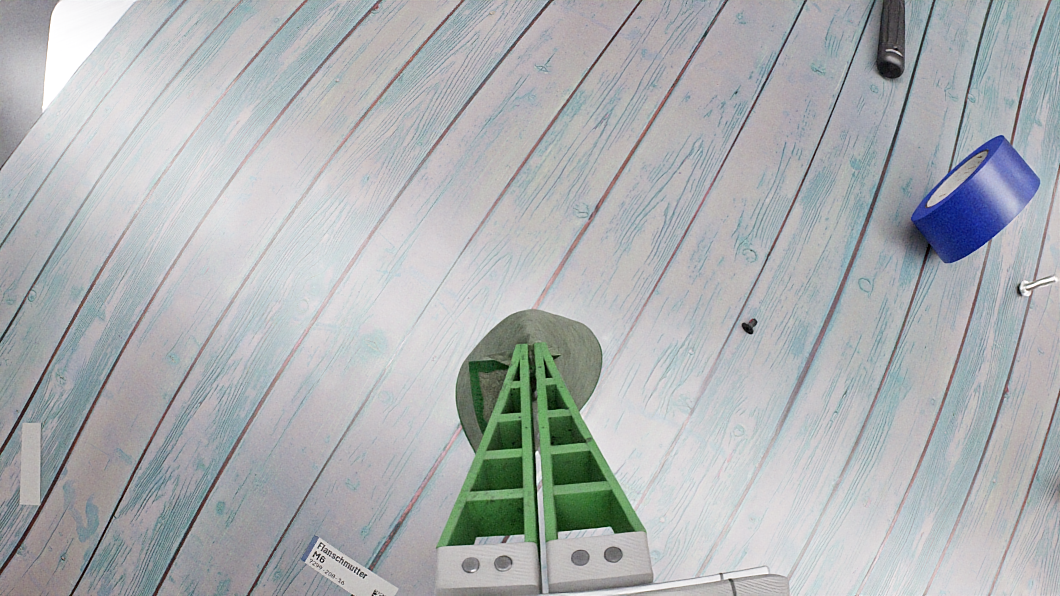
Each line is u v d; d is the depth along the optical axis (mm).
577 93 512
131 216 478
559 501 159
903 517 437
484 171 493
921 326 475
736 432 451
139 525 418
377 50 518
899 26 517
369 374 454
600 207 489
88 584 403
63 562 406
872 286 481
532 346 212
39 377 441
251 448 438
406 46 520
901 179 506
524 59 519
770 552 430
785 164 504
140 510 421
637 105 511
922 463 447
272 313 462
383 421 447
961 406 459
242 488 431
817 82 526
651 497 439
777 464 446
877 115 521
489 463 171
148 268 467
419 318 465
